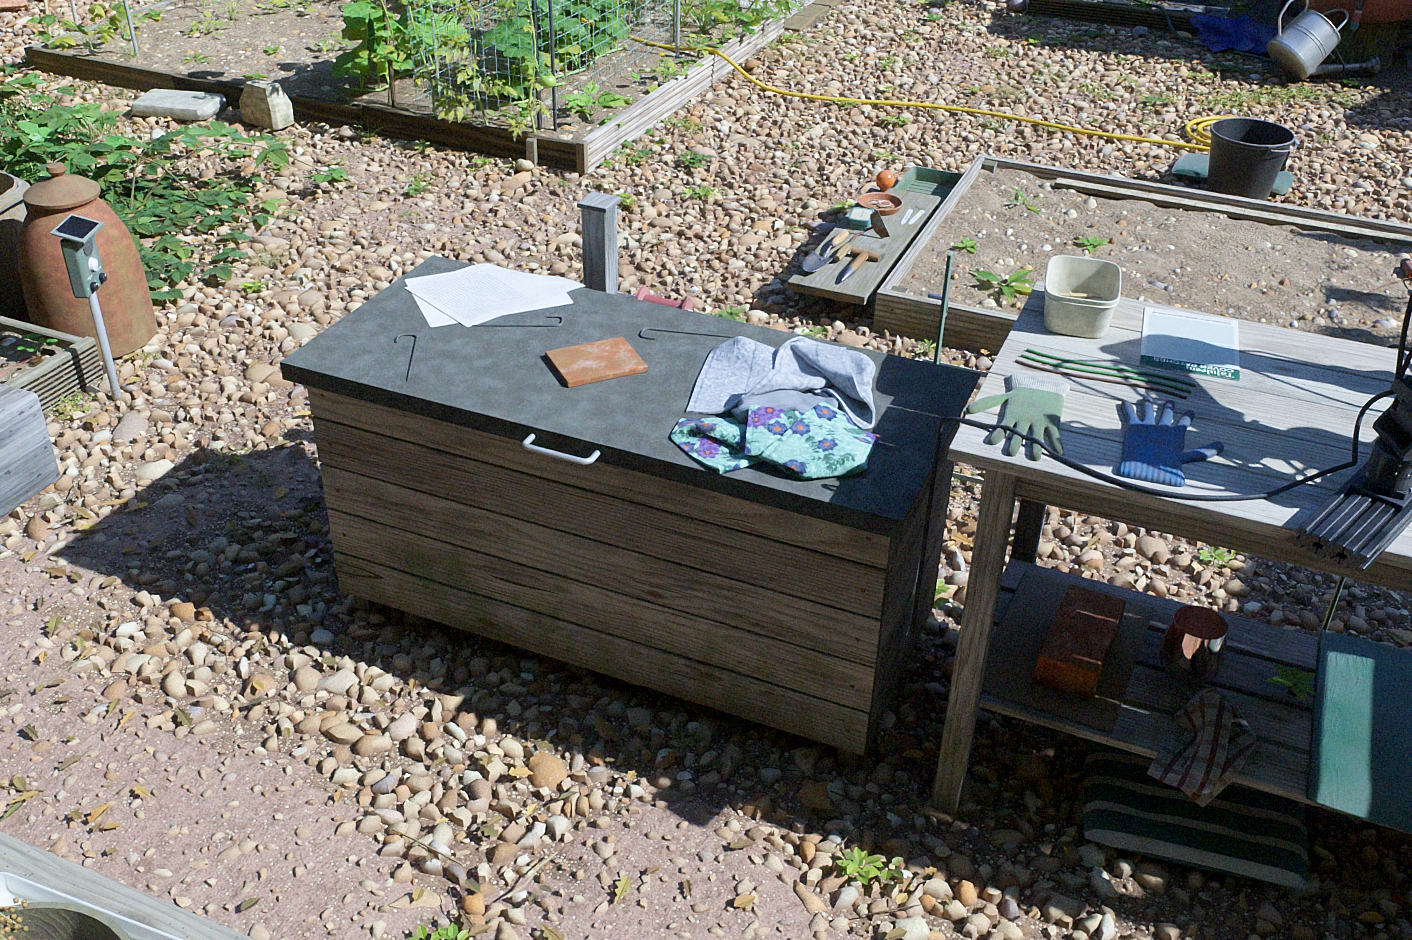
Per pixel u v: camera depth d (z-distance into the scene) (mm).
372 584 2688
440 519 2516
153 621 2749
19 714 2513
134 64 5414
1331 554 1723
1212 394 2074
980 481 2743
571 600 2487
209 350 3683
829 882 2230
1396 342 3683
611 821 2340
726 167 4869
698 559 2311
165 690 2594
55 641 2688
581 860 2267
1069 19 6520
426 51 5273
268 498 3100
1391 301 3879
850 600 2225
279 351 3702
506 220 4443
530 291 2669
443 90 5225
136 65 5382
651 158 4949
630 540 2352
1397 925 2198
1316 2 5824
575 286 2692
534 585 2506
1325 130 5309
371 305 2608
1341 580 2515
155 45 5628
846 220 4236
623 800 2379
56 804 2336
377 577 2671
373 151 4914
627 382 2386
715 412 2296
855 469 2140
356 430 2483
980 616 2111
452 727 2513
